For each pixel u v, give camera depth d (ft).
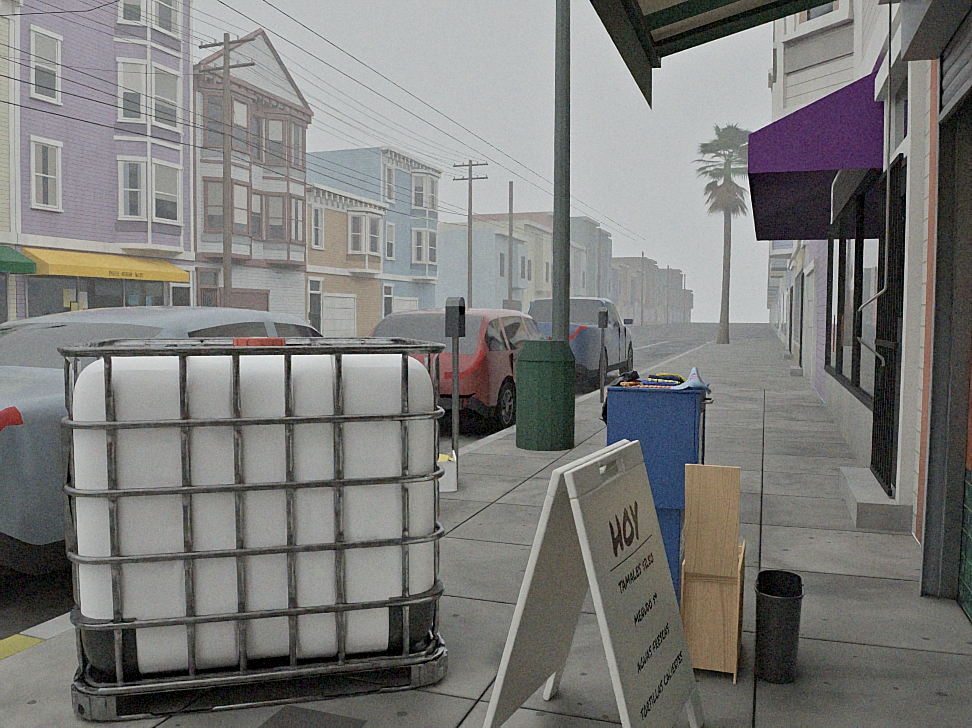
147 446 8.138
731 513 8.943
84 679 8.352
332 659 9.092
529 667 7.693
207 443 8.302
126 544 8.139
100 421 7.924
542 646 7.871
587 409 36.734
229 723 8.201
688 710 8.045
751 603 11.799
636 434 10.981
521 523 16.452
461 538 15.342
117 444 8.055
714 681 9.239
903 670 9.436
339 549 8.662
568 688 9.086
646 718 6.900
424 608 9.136
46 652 9.822
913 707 8.507
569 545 7.619
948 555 11.816
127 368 8.160
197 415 8.256
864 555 14.145
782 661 9.097
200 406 8.259
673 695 7.607
